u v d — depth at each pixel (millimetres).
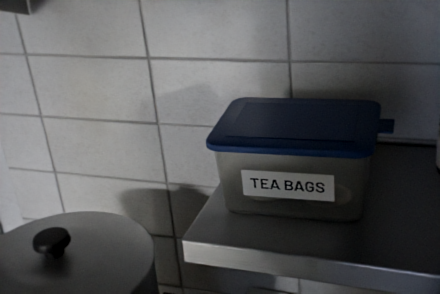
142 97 904
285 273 622
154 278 766
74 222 821
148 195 985
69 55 916
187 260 659
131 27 857
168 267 1042
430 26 725
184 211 975
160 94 891
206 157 914
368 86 782
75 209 1053
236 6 792
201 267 1017
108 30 872
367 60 768
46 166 1030
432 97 762
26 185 1065
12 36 932
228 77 842
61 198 1055
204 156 915
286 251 615
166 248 1024
